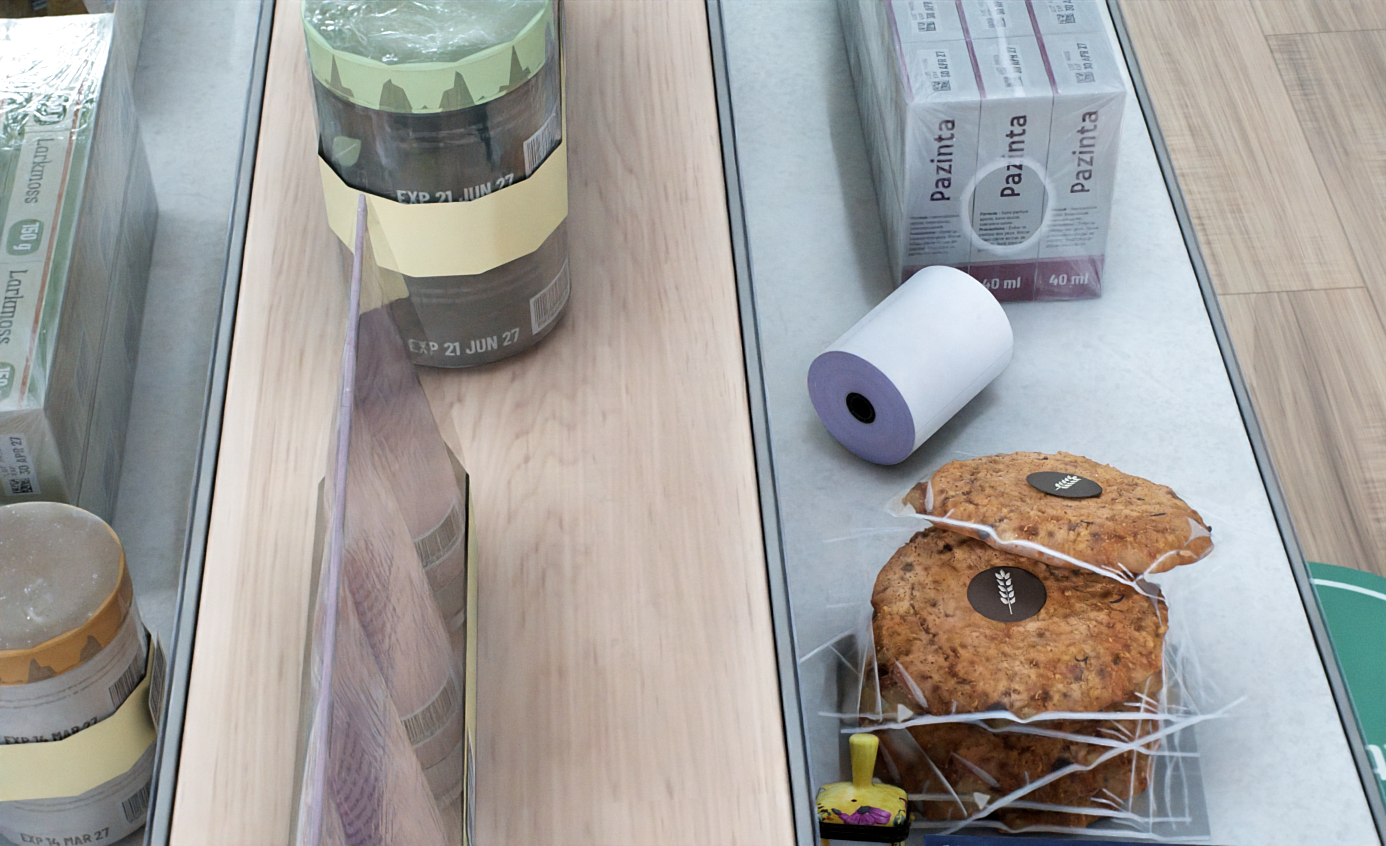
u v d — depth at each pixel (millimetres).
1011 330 1150
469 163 862
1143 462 1143
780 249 1266
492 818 774
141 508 1136
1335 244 2076
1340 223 2097
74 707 928
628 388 922
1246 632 1064
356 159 868
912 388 1107
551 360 935
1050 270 1217
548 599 843
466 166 862
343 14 855
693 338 943
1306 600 1077
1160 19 2333
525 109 863
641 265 976
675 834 768
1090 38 1176
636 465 891
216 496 885
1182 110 2224
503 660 823
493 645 828
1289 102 2229
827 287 1243
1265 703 1034
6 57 1191
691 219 997
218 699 813
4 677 907
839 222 1282
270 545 865
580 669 819
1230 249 2075
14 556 935
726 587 845
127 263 1208
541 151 883
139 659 954
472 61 834
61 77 1177
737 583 847
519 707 807
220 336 950
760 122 1349
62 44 1198
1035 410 1172
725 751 792
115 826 981
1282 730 1023
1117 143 1165
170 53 1412
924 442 1157
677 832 768
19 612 914
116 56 1215
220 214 1299
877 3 1239
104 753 951
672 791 780
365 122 853
